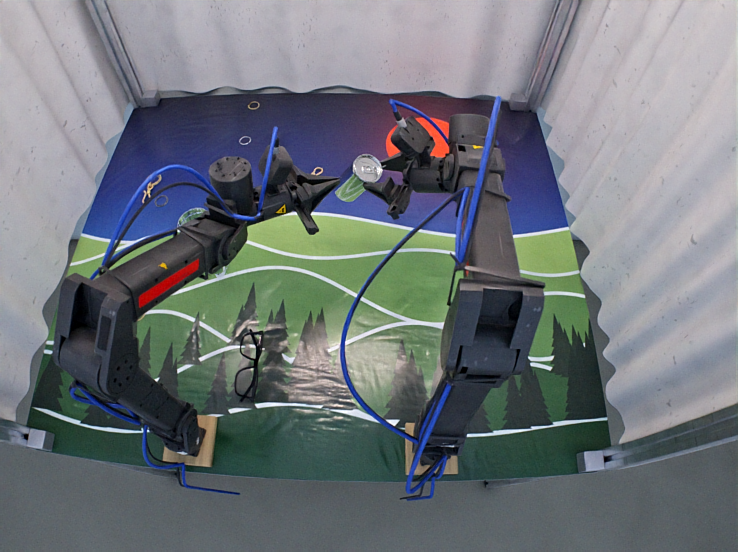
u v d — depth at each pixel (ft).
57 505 4.566
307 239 3.264
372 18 3.383
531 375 2.823
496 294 1.413
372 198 3.454
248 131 3.778
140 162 3.605
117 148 3.688
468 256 1.394
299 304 3.021
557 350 2.906
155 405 1.887
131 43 3.516
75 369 1.425
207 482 4.855
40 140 2.697
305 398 2.725
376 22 3.408
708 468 4.943
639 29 2.274
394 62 3.741
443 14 3.363
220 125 3.814
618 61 2.669
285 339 2.901
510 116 3.963
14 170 2.486
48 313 5.766
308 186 2.329
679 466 4.976
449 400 1.796
